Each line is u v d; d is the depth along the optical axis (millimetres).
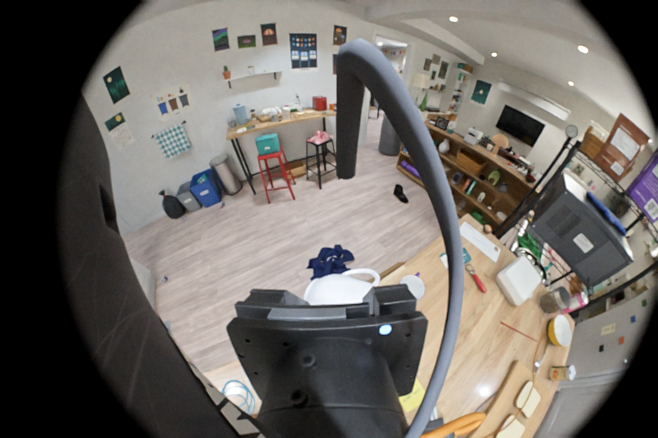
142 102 772
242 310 73
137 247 1249
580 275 393
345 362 51
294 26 1269
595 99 949
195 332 901
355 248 1669
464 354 383
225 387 263
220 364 798
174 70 840
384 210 2068
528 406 198
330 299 165
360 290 172
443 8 836
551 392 211
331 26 1465
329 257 1498
